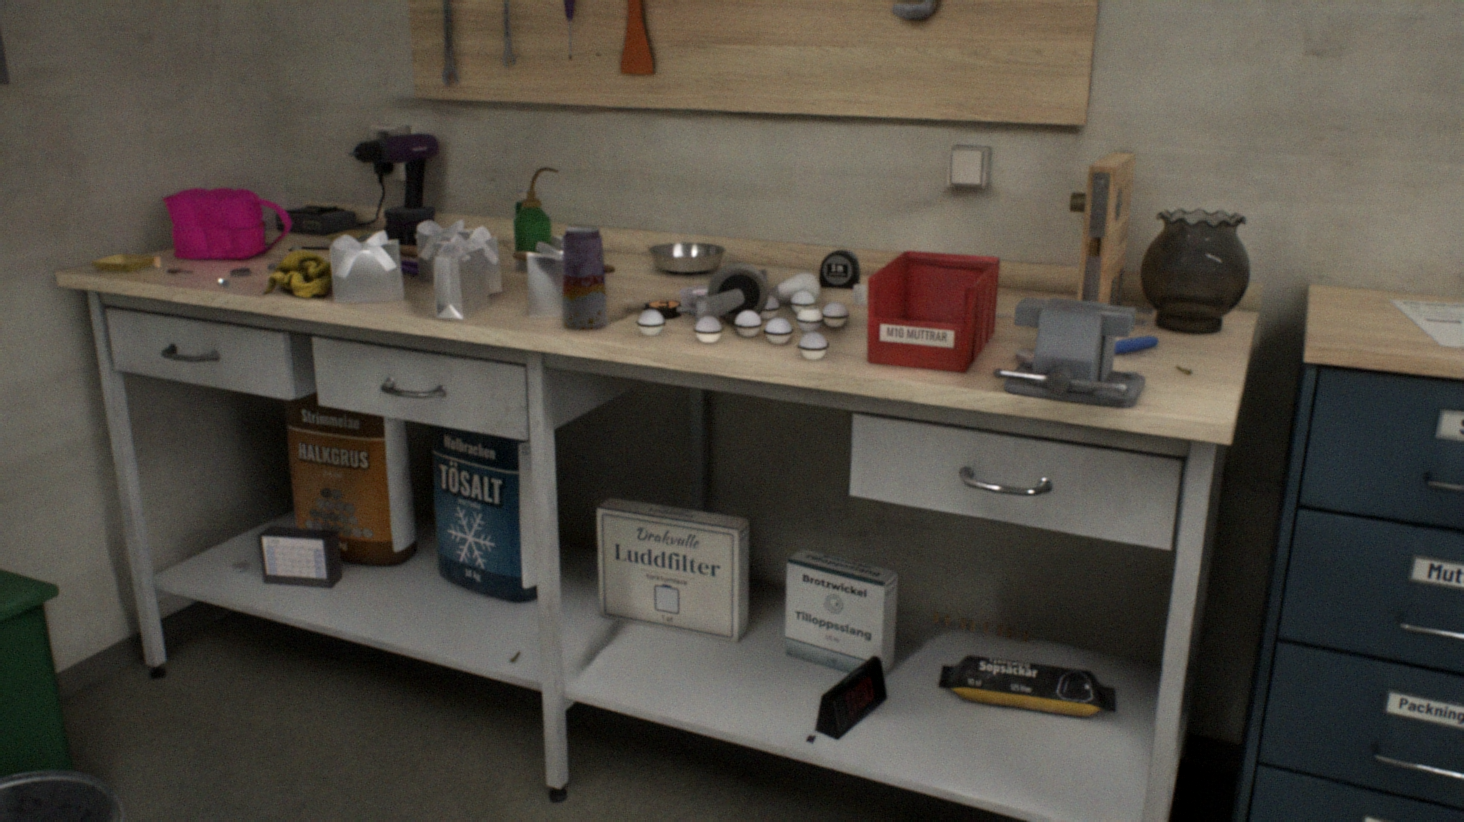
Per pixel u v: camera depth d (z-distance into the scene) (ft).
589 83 8.138
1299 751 5.976
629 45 7.853
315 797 7.361
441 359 6.792
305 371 7.456
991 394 5.330
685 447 8.727
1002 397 5.313
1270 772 6.067
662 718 6.940
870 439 5.822
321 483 8.680
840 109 7.464
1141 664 7.515
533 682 7.281
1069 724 6.868
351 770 7.627
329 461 8.611
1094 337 4.963
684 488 8.828
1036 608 7.932
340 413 8.491
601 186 8.429
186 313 7.532
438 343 6.761
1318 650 5.806
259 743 7.903
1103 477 5.397
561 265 6.586
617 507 7.816
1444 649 5.565
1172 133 6.804
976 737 6.738
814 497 8.397
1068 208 7.152
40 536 8.081
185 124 8.691
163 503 8.957
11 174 7.568
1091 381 4.903
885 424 5.768
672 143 8.112
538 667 7.432
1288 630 5.837
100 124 8.080
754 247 8.018
